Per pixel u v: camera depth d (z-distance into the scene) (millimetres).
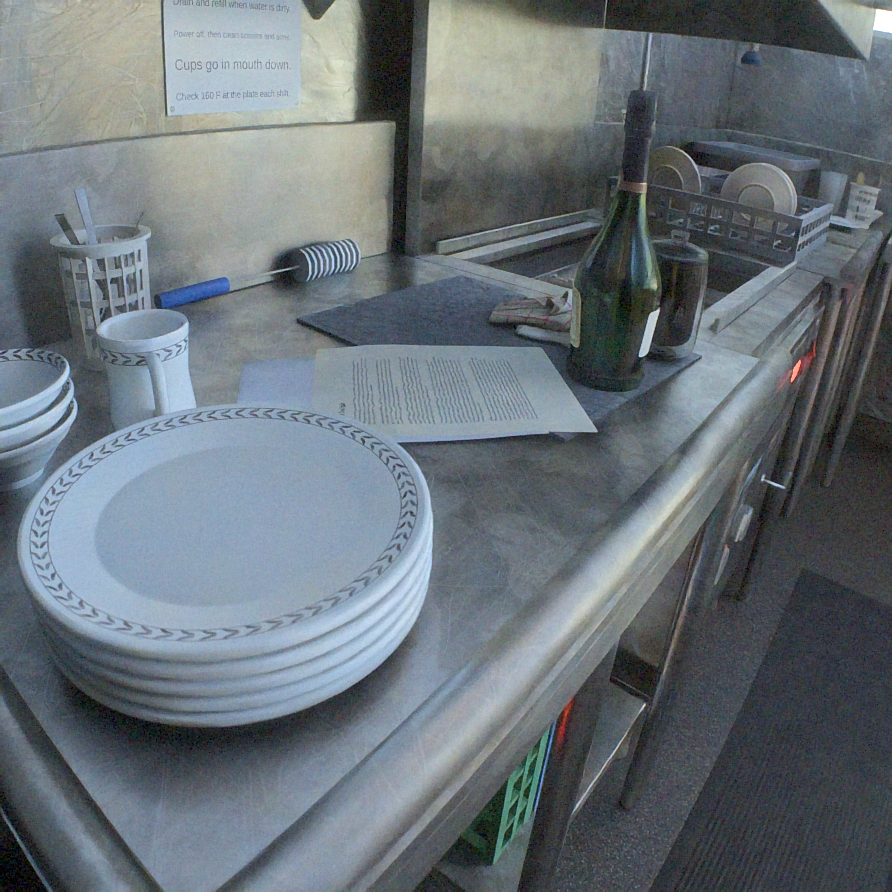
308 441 487
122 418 578
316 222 1061
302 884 245
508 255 1332
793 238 1419
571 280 1403
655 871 1123
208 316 881
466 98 1182
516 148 1358
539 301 913
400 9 1104
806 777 1288
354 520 415
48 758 279
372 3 1052
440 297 988
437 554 480
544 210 1525
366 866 267
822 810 1218
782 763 1322
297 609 332
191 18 816
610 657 581
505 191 1376
